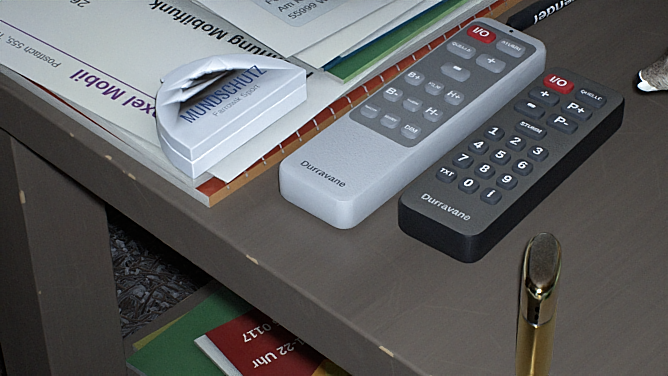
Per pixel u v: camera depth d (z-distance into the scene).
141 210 0.806
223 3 0.859
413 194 0.754
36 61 0.839
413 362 0.703
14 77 0.851
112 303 1.029
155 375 1.102
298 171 0.766
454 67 0.821
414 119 0.794
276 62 0.805
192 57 0.840
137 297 1.350
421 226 0.748
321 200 0.759
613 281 0.738
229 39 0.851
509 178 0.757
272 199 0.782
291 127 0.797
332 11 0.852
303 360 1.103
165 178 0.793
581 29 0.881
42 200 0.940
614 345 0.709
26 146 0.911
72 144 0.825
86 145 0.815
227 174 0.771
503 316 0.723
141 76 0.829
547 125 0.790
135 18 0.866
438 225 0.741
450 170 0.762
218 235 0.765
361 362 0.728
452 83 0.814
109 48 0.847
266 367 1.099
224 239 0.763
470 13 0.873
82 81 0.826
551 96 0.803
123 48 0.847
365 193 0.757
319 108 0.808
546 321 0.665
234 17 0.850
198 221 0.772
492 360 0.703
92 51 0.845
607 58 0.862
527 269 0.661
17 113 0.852
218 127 0.768
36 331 1.003
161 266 1.380
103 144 0.814
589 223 0.767
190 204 0.780
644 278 0.739
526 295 0.659
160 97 0.785
